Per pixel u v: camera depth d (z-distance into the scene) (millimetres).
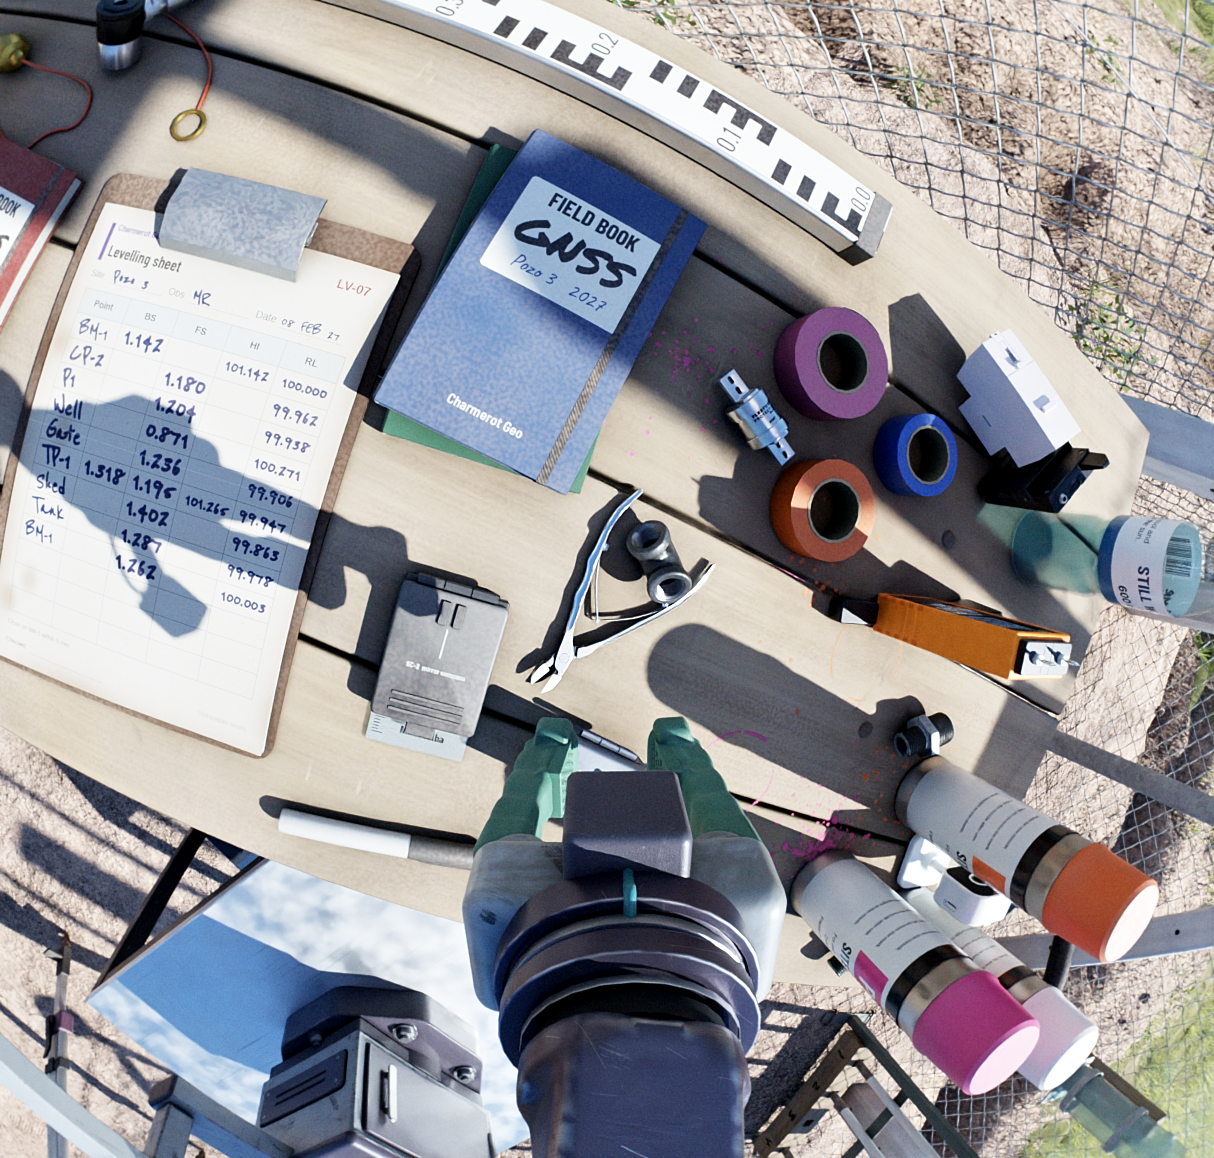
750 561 421
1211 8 1570
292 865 375
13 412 291
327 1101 425
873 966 359
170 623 332
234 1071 551
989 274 442
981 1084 261
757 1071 1532
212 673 343
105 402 304
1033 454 398
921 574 459
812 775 459
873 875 438
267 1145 362
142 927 651
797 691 445
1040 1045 305
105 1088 1067
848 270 411
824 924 420
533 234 333
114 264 292
